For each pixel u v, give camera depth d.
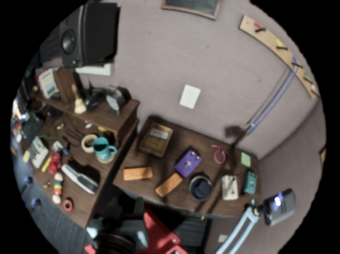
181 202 0.426
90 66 0.476
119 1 0.187
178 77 0.459
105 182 0.478
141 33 0.326
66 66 0.256
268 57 0.242
